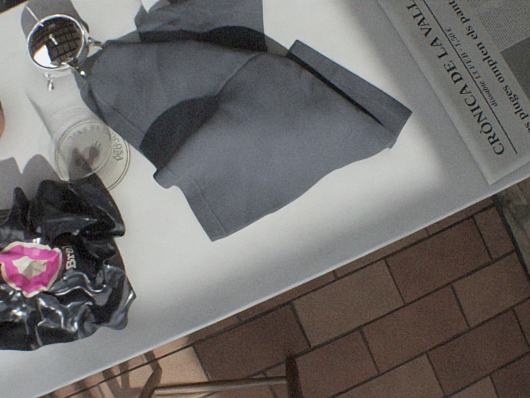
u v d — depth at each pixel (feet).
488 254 5.708
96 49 2.433
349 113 2.284
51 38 2.266
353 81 2.445
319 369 5.516
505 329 5.621
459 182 2.417
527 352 5.609
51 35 2.217
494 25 2.491
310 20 2.480
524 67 2.472
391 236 2.380
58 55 2.265
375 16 2.493
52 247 2.218
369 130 2.318
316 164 2.349
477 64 2.464
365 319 5.586
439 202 2.404
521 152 2.426
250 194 2.356
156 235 2.348
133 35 2.446
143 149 2.379
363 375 5.524
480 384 5.543
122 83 2.405
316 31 2.475
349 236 2.374
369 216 2.386
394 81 2.460
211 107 2.217
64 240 2.275
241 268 2.344
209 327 5.530
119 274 2.191
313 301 5.591
